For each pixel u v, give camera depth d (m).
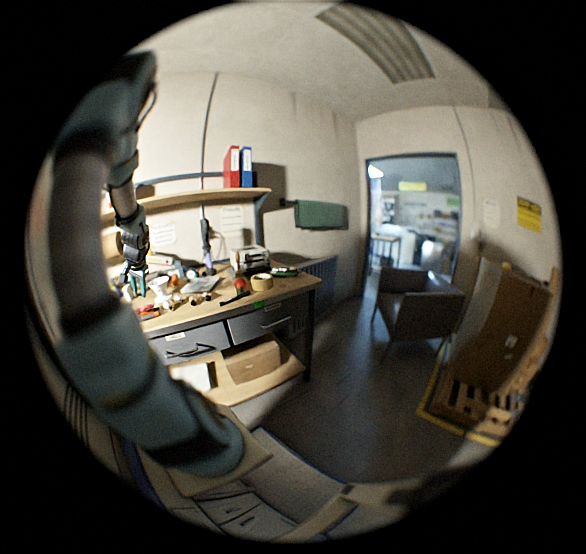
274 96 0.939
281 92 0.950
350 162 1.747
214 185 0.990
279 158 1.216
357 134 1.670
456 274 1.111
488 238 0.687
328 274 1.874
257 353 0.862
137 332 0.080
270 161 1.179
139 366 0.060
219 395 0.734
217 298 0.608
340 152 1.606
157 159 0.659
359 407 0.772
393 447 0.386
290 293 0.680
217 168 0.958
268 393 0.959
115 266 0.653
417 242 3.653
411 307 0.913
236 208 1.141
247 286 0.726
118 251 0.537
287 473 0.307
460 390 0.442
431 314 0.871
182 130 0.677
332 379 1.062
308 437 0.606
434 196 4.514
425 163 2.269
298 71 0.680
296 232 1.530
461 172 0.756
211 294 0.643
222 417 0.189
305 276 0.831
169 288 0.698
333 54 0.392
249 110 0.894
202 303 0.563
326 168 1.545
